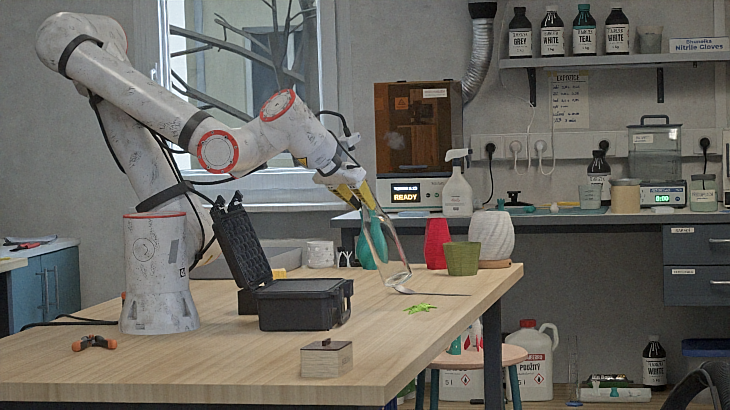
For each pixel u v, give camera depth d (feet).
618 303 20.015
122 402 7.840
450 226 18.482
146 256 9.434
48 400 7.923
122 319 9.524
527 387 18.938
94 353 8.783
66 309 20.659
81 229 21.548
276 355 8.513
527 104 20.080
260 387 7.671
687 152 19.547
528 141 19.903
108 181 21.409
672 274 17.855
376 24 20.432
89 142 21.427
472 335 13.709
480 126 20.234
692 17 19.550
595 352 20.126
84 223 21.531
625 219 17.892
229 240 9.355
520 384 18.937
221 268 12.152
